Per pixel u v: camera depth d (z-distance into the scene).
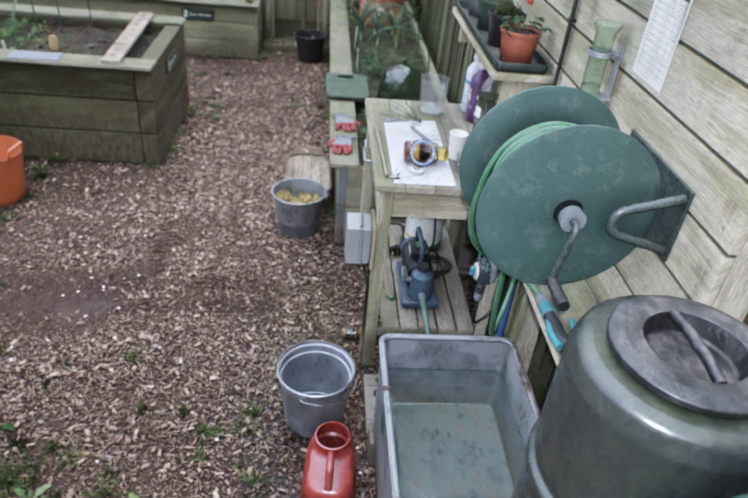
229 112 4.678
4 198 3.362
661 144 1.347
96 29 4.231
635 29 1.481
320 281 3.125
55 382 2.442
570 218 1.247
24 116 3.717
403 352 2.089
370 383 2.539
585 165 1.220
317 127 4.591
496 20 2.130
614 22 1.588
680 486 0.883
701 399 0.871
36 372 2.478
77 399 2.381
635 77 1.470
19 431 2.245
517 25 2.021
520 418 1.951
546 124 1.330
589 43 1.731
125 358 2.563
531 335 2.280
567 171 1.226
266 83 5.238
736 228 1.098
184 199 3.617
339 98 3.793
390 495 1.712
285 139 4.384
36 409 2.332
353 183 3.195
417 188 2.177
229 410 2.406
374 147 2.405
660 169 1.335
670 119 1.317
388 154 2.366
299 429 2.303
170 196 3.659
